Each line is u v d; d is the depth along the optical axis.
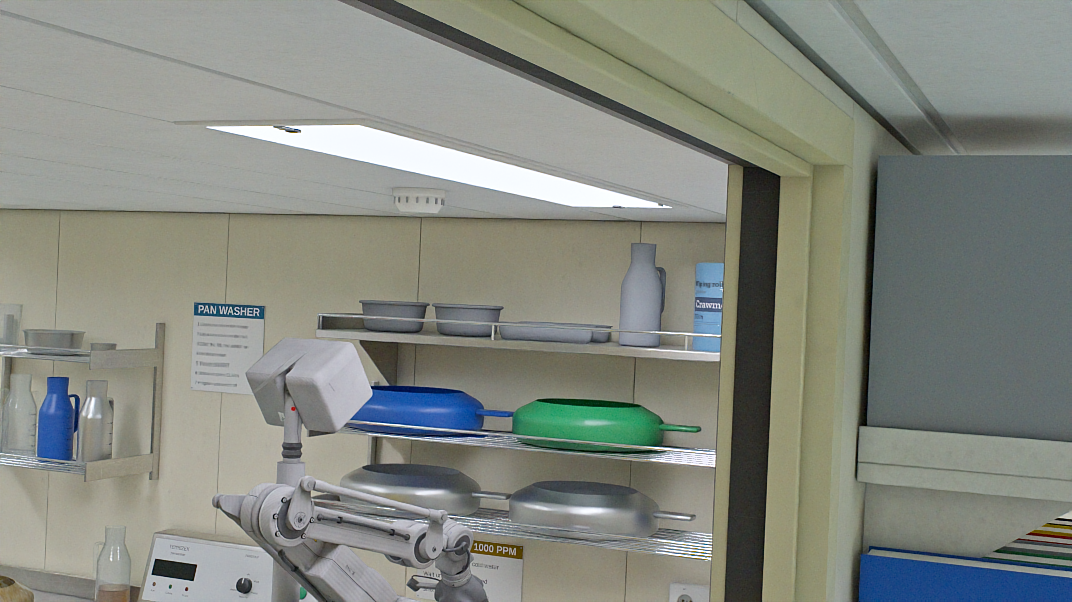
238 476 3.698
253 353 3.681
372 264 3.543
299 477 2.417
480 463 3.409
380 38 1.016
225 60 1.147
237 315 3.704
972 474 1.248
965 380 1.259
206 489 3.739
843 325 1.188
